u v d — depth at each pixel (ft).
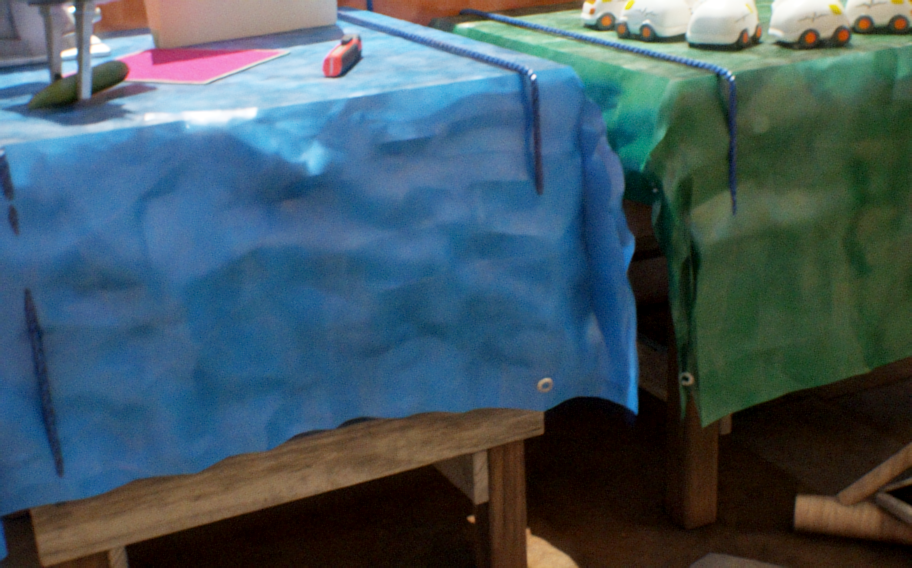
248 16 6.610
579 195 5.617
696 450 6.703
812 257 6.169
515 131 5.435
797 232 6.075
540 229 5.525
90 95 5.277
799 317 6.197
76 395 4.895
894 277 6.483
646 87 5.913
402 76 5.476
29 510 7.310
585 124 5.573
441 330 5.447
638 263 9.714
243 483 5.513
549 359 5.648
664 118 5.763
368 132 5.117
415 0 8.068
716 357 6.125
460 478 6.288
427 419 5.825
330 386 5.340
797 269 6.132
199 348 5.013
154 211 4.796
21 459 4.821
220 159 4.885
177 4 6.366
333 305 5.236
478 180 5.401
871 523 6.558
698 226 5.907
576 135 5.562
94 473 4.960
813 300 6.228
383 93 5.184
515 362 5.658
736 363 6.156
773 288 6.124
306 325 5.204
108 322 4.834
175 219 4.842
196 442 5.092
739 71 5.925
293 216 5.074
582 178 5.618
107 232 4.690
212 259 4.906
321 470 5.663
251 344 5.146
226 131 4.893
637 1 6.780
